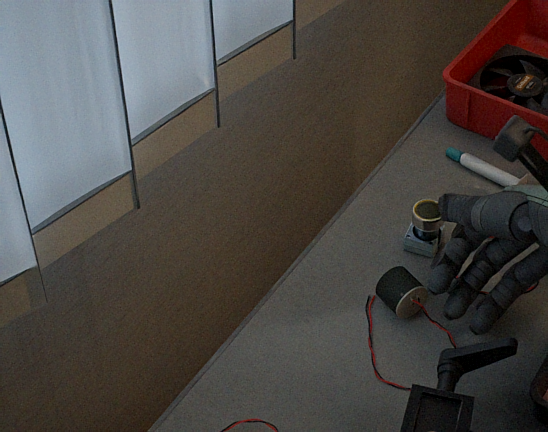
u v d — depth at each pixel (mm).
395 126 1611
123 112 869
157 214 1147
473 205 895
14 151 814
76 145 856
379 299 992
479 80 1149
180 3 899
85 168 875
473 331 949
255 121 1250
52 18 779
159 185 1129
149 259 1167
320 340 963
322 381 934
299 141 1363
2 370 1020
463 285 961
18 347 1028
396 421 905
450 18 1634
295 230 1452
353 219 1060
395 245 1036
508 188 909
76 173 871
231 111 1196
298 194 1418
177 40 918
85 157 869
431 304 987
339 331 969
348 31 1364
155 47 904
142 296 1184
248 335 968
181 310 1269
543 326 968
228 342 964
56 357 1088
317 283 1006
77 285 1072
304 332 969
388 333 966
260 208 1342
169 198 1155
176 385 1329
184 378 1340
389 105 1562
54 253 890
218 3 967
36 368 1066
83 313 1099
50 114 822
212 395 926
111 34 821
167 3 889
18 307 852
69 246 899
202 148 1174
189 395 927
